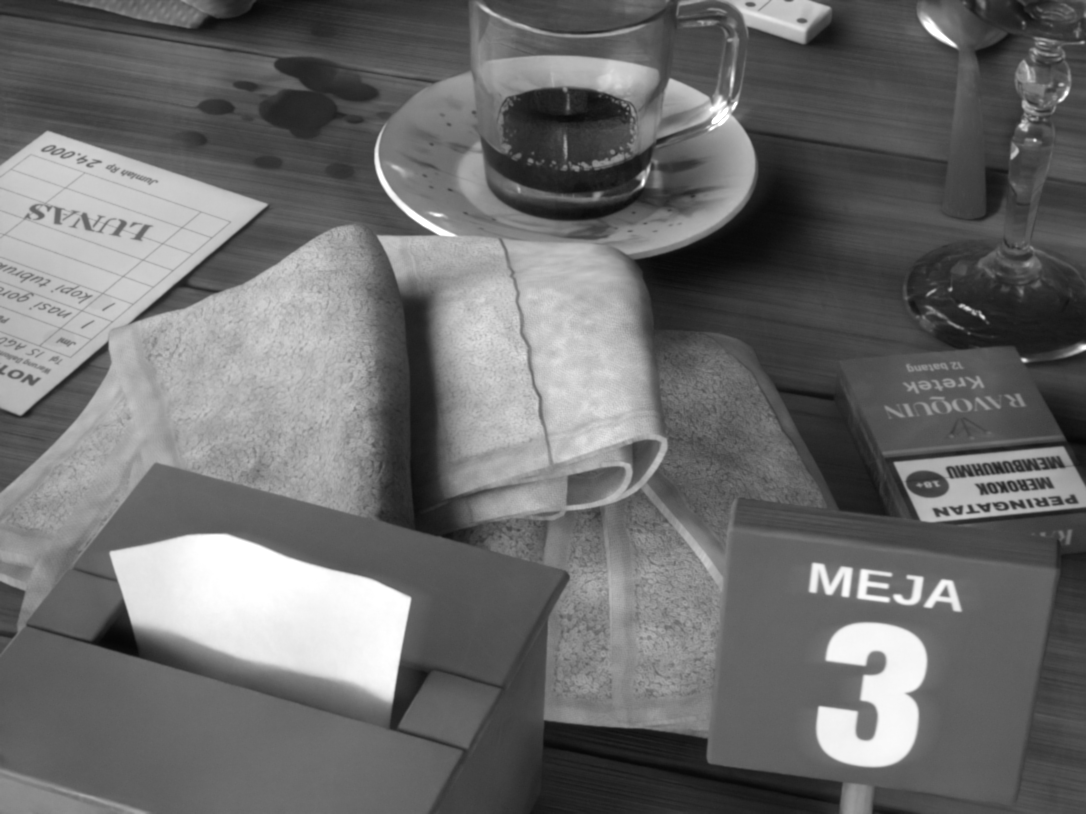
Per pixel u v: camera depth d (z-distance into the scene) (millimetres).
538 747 751
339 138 1054
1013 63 1118
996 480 869
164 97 1074
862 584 623
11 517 848
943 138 1069
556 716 785
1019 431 890
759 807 774
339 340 831
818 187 1037
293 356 840
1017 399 904
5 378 922
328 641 690
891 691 641
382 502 784
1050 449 883
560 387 819
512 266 888
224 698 687
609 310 840
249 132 1055
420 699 689
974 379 912
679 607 792
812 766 659
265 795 660
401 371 825
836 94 1093
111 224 999
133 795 658
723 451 837
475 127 1043
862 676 640
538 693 737
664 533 810
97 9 1129
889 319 969
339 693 699
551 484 800
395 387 817
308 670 698
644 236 981
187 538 688
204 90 1079
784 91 1094
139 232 995
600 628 790
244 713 682
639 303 845
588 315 838
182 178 1025
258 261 985
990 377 913
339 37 1117
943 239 1011
